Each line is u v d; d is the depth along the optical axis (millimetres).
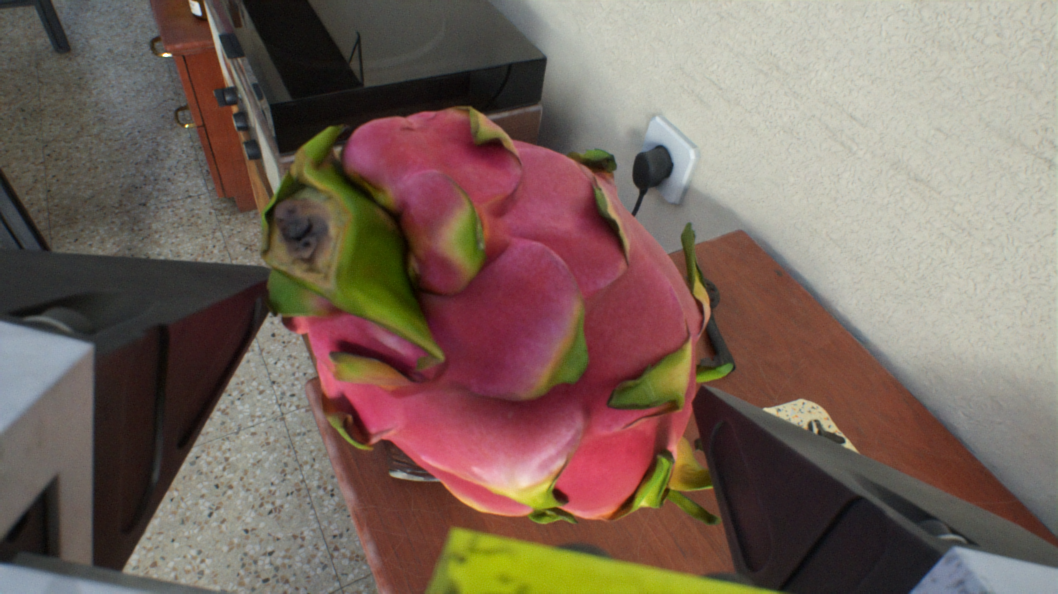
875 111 510
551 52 912
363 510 410
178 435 82
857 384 533
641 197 777
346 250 75
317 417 453
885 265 543
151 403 69
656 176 739
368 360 91
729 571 412
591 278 101
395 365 93
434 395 99
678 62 692
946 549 69
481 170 94
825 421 452
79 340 54
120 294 72
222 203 1762
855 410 514
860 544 79
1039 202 424
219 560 1143
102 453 58
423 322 89
